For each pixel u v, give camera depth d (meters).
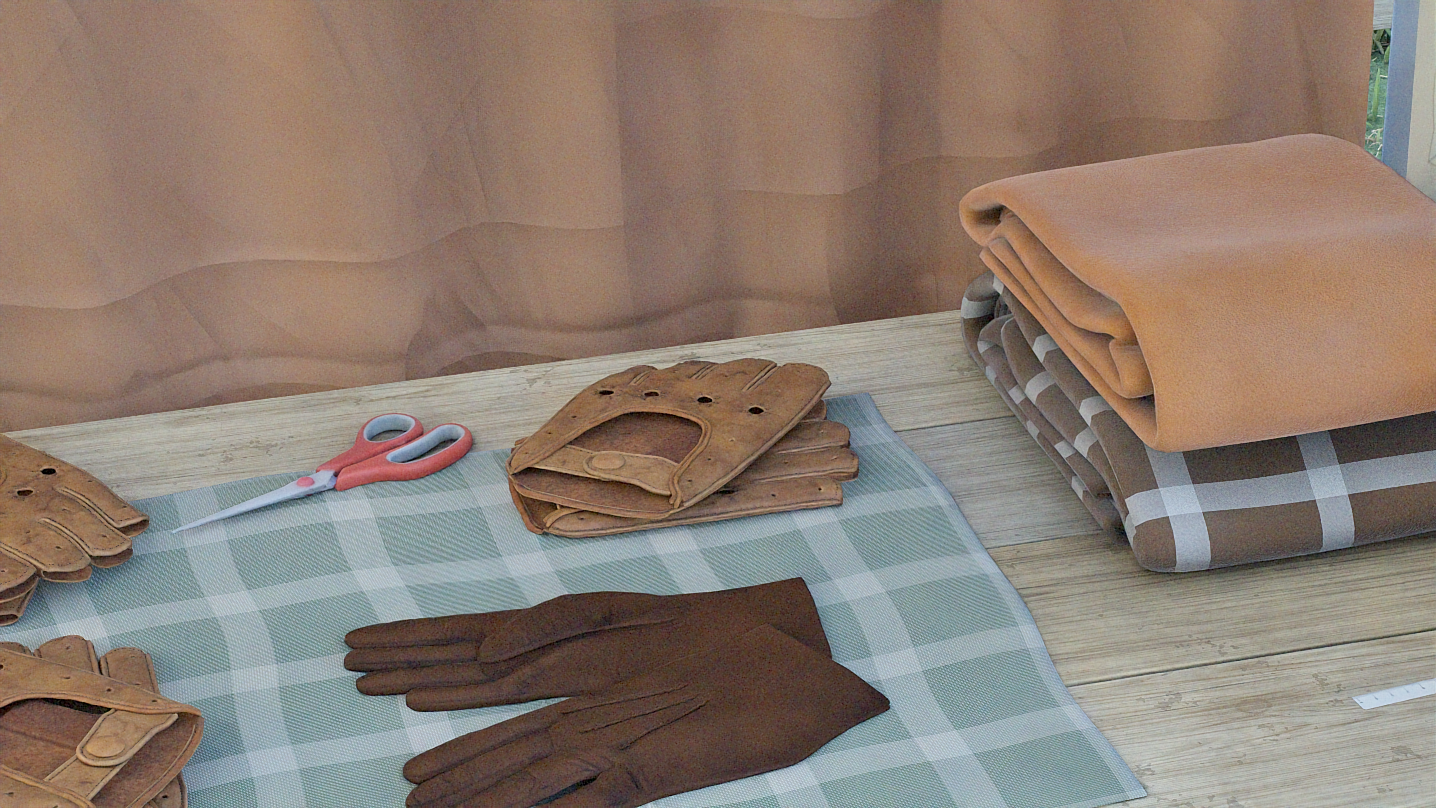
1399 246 2.101
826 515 2.163
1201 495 2.085
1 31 2.200
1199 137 2.453
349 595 2.083
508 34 2.317
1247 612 2.053
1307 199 2.214
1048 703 1.963
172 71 2.270
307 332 2.363
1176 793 1.884
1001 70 2.399
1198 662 2.005
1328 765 1.907
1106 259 2.102
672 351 2.373
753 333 2.458
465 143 2.346
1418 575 2.088
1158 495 2.081
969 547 2.123
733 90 2.376
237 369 2.374
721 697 1.948
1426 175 2.421
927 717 1.953
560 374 2.344
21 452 2.189
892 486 2.194
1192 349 2.033
